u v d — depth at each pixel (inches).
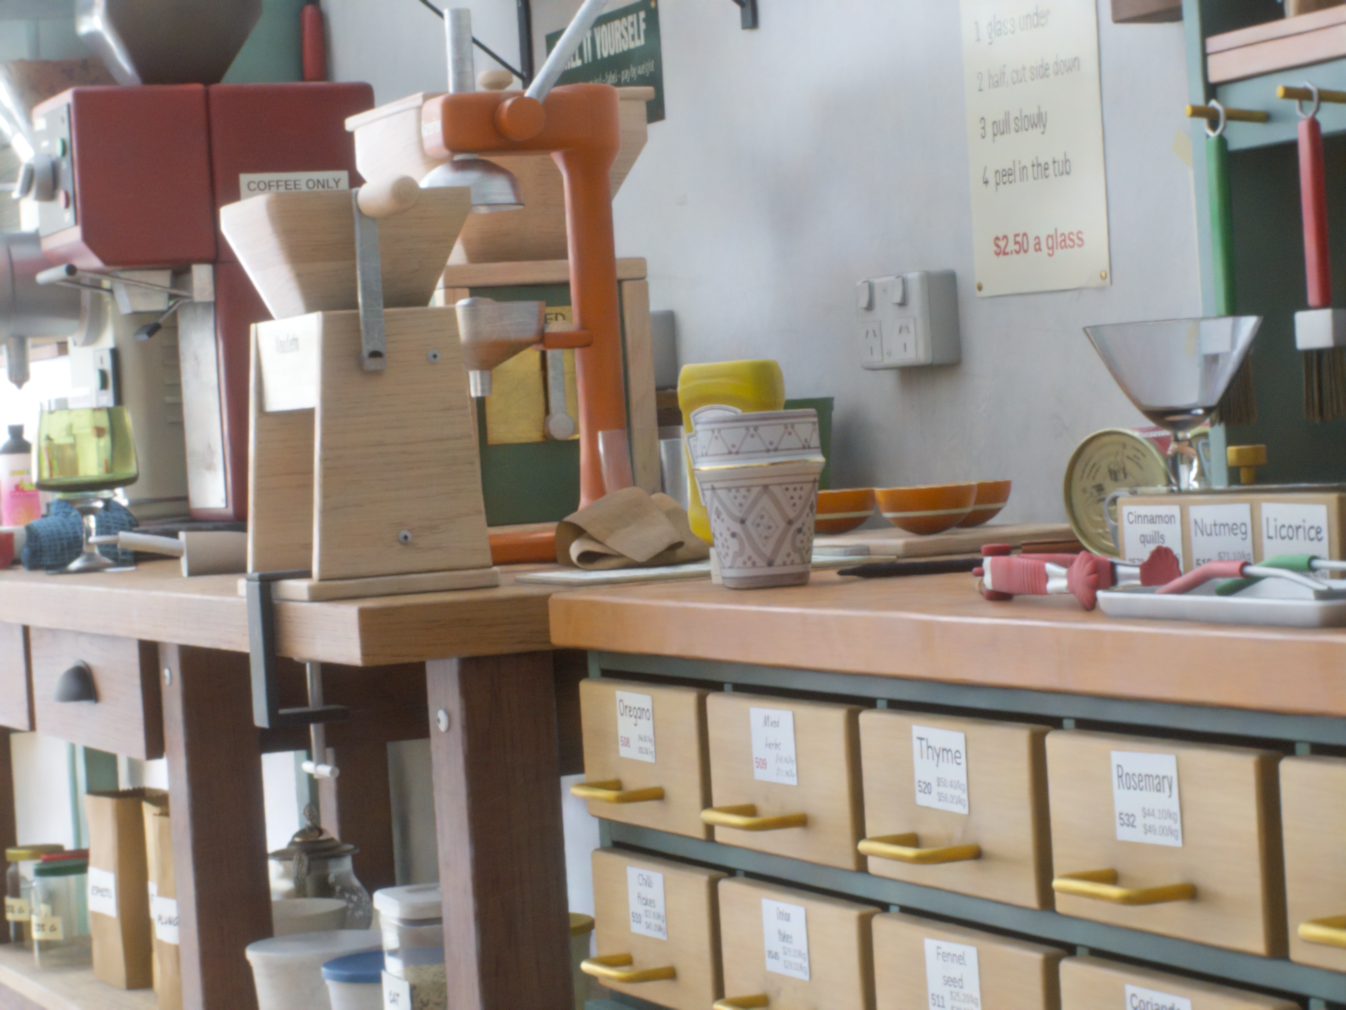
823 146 117.98
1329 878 57.89
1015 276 106.12
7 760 156.36
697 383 89.06
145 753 120.91
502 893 91.96
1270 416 84.95
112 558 136.60
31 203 154.25
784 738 77.58
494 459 116.11
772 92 121.44
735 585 85.64
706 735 82.28
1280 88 77.89
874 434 115.89
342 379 94.10
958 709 75.19
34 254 152.62
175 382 152.01
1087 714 66.52
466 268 115.50
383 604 89.95
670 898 84.36
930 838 71.33
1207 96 84.29
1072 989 66.24
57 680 128.70
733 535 85.31
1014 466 107.14
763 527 85.03
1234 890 60.66
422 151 115.42
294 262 94.82
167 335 152.00
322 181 145.31
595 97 109.33
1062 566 71.43
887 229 114.00
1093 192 101.46
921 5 110.73
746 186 123.97
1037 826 67.30
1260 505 68.23
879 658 72.42
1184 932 62.31
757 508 84.95
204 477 147.24
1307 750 59.59
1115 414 101.30
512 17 144.28
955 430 110.56
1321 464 85.54
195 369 147.42
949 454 111.05
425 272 96.40
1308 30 80.19
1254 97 82.77
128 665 122.17
